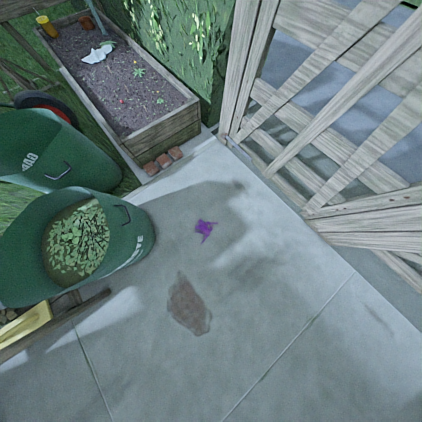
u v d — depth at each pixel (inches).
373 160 16.66
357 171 18.70
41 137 30.67
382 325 28.96
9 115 25.47
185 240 34.99
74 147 25.17
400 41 10.87
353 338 28.36
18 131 27.50
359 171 18.52
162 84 38.70
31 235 21.69
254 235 35.13
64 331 29.45
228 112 32.84
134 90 38.28
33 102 34.65
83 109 49.75
